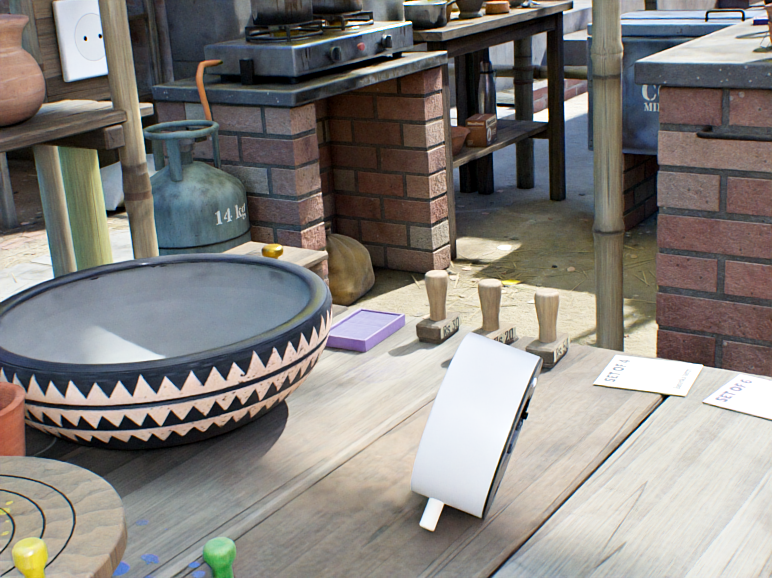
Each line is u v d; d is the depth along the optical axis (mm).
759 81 2023
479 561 696
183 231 2956
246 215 3083
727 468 787
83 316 1004
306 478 813
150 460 856
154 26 5267
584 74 4606
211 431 833
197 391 791
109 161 5772
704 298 2229
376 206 3817
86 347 991
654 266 3720
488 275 3734
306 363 860
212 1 5089
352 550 718
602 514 740
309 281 936
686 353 2283
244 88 3120
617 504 751
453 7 4246
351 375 988
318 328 865
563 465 807
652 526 722
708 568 673
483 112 4486
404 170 3711
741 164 2106
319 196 3194
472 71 4680
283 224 3179
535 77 4732
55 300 986
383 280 3762
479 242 4111
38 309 971
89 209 1292
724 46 2256
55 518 586
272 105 3059
